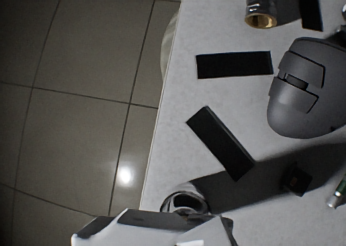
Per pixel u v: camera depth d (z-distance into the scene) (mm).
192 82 275
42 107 1094
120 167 1041
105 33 1099
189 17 282
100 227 111
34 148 1080
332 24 268
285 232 253
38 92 1103
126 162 1041
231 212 260
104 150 1053
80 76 1090
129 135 1049
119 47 1087
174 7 1085
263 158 262
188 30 281
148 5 1096
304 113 223
